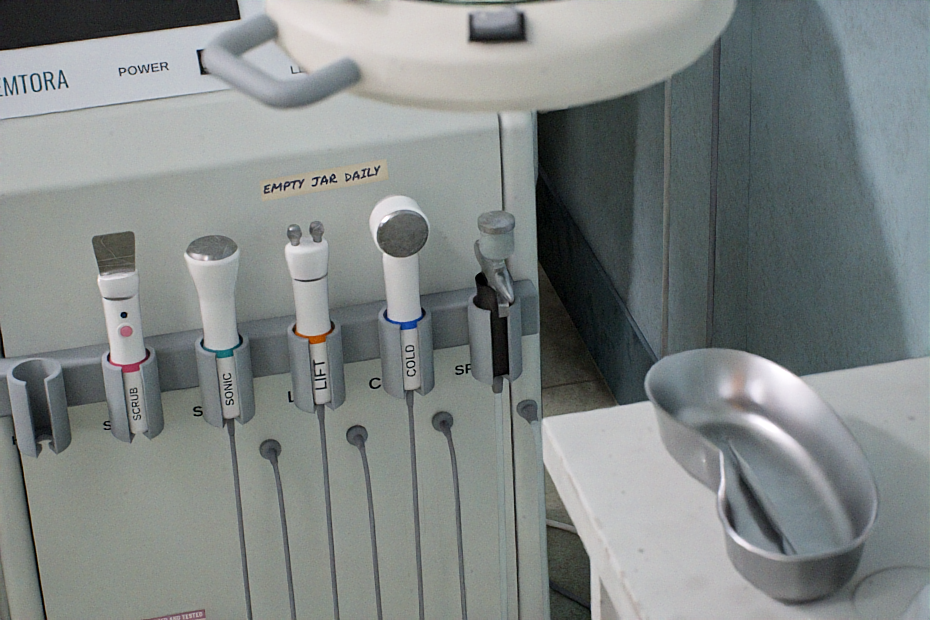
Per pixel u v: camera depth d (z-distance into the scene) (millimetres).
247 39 986
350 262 1907
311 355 1870
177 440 1948
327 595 2055
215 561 2012
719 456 1265
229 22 1866
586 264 3061
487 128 1879
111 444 1935
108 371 1838
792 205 2250
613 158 2878
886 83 1968
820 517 1276
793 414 1331
